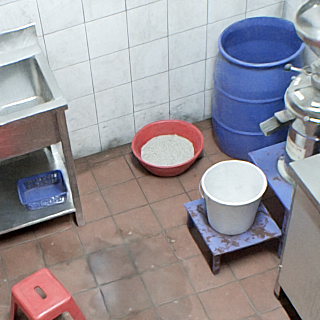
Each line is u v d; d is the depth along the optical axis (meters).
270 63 2.921
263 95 3.038
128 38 3.125
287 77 2.994
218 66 3.122
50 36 3.009
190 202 3.078
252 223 2.930
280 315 2.813
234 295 2.914
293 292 2.618
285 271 2.632
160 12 3.062
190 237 3.154
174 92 3.443
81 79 3.231
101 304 3.002
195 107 3.559
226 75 3.074
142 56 3.221
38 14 2.911
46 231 3.330
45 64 2.890
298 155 2.696
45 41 3.022
